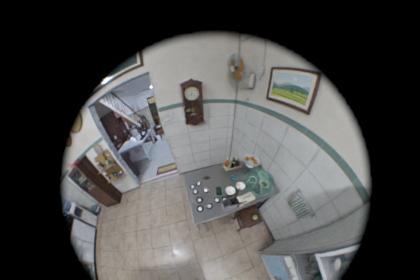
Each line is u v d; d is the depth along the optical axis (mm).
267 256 958
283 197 1047
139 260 1058
